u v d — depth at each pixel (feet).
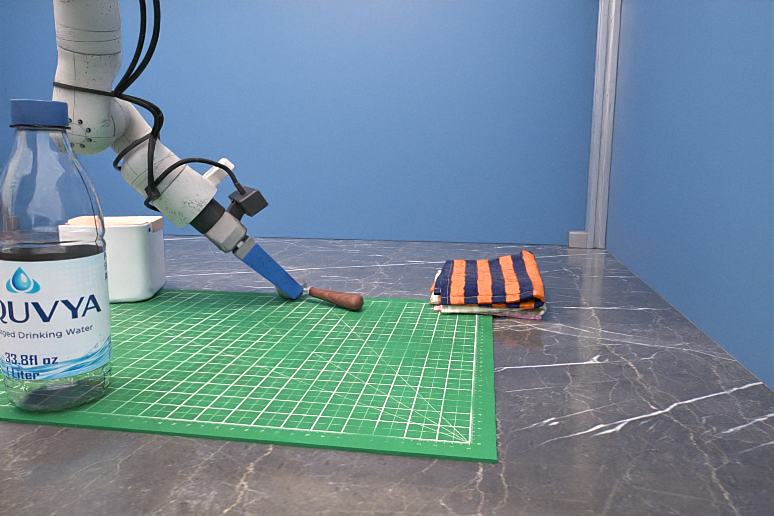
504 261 3.087
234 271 3.607
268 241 4.760
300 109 4.731
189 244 4.614
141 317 2.595
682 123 2.746
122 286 2.803
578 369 2.013
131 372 1.960
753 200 1.997
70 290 1.600
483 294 2.612
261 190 4.904
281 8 4.615
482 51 4.425
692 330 2.441
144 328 2.437
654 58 3.243
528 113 4.448
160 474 1.367
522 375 1.960
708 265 2.379
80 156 5.123
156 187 2.513
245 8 4.662
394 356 2.109
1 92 5.141
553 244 4.588
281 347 2.205
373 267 3.726
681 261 2.704
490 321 2.534
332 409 1.683
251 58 4.724
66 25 2.179
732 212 2.164
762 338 1.905
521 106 4.448
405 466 1.401
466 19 4.404
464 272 2.877
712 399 1.773
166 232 5.114
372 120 4.651
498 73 4.433
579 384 1.885
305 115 4.732
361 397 1.763
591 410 1.699
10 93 5.128
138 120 2.557
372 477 1.354
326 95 4.676
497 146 4.528
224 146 4.891
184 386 1.845
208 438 1.533
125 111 2.519
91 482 1.334
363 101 4.637
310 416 1.639
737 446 1.494
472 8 4.383
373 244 4.611
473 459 1.421
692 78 2.630
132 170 2.474
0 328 1.603
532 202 4.558
